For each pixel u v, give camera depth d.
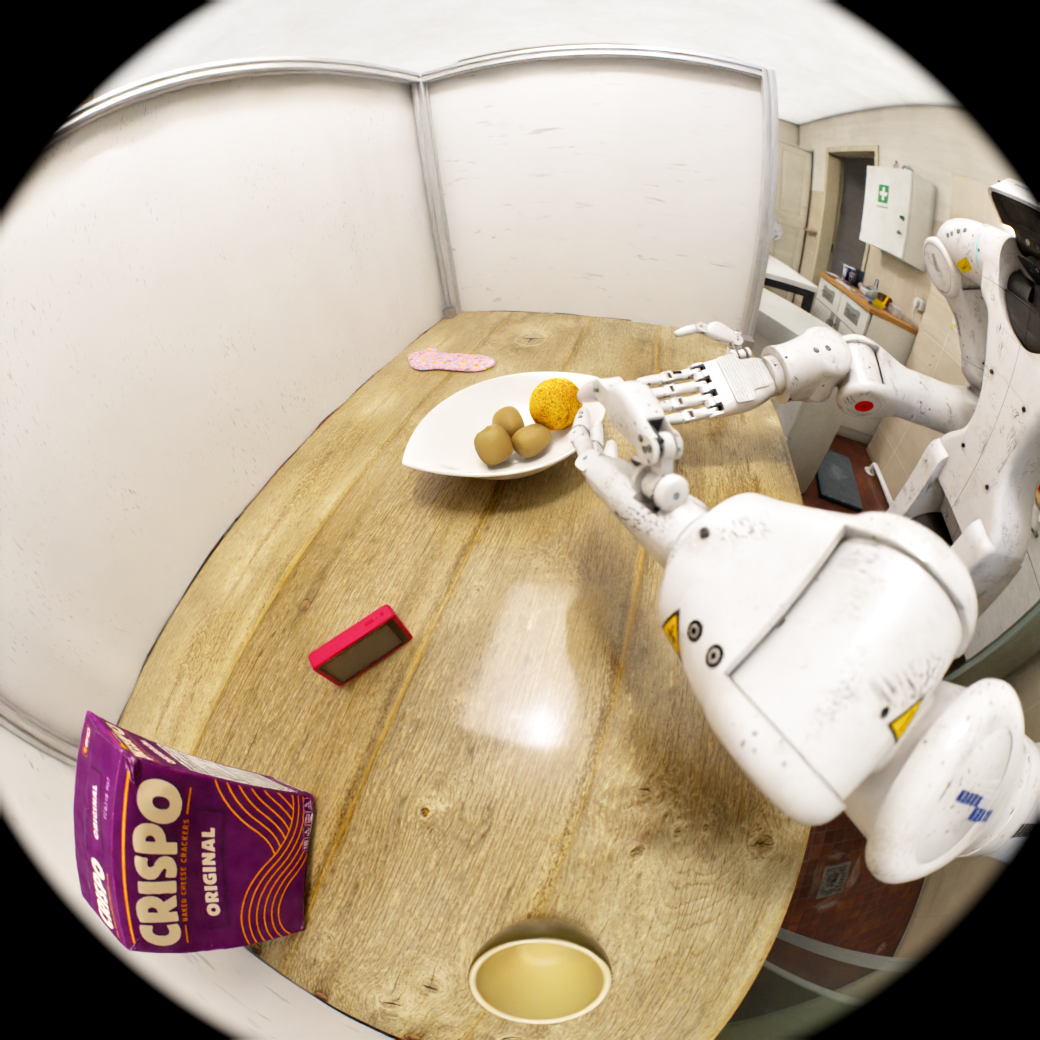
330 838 0.215
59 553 0.191
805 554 0.104
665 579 0.146
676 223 0.616
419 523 0.449
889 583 0.073
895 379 0.303
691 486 0.455
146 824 0.072
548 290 0.847
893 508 0.375
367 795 0.247
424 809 0.241
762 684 0.090
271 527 0.466
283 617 0.370
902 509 0.351
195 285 0.306
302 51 0.515
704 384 0.417
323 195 0.434
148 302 0.247
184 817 0.104
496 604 0.371
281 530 0.461
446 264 0.826
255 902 0.113
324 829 0.221
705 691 0.110
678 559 0.142
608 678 0.311
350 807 0.238
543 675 0.319
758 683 0.092
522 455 0.475
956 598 0.055
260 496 0.514
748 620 0.107
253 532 0.463
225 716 0.286
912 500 0.327
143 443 0.307
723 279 0.671
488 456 0.458
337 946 0.134
